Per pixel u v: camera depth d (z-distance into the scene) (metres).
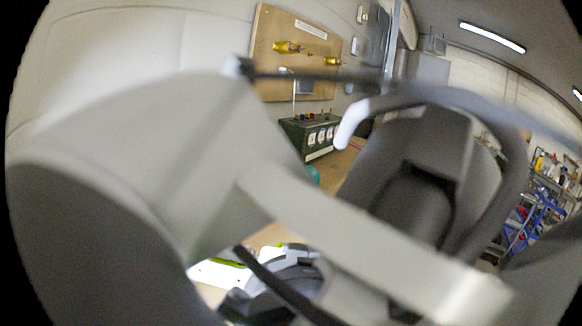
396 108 0.061
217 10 0.423
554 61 0.835
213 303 0.236
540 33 0.700
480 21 1.567
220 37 0.476
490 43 2.007
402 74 2.909
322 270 0.052
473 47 2.619
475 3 1.238
